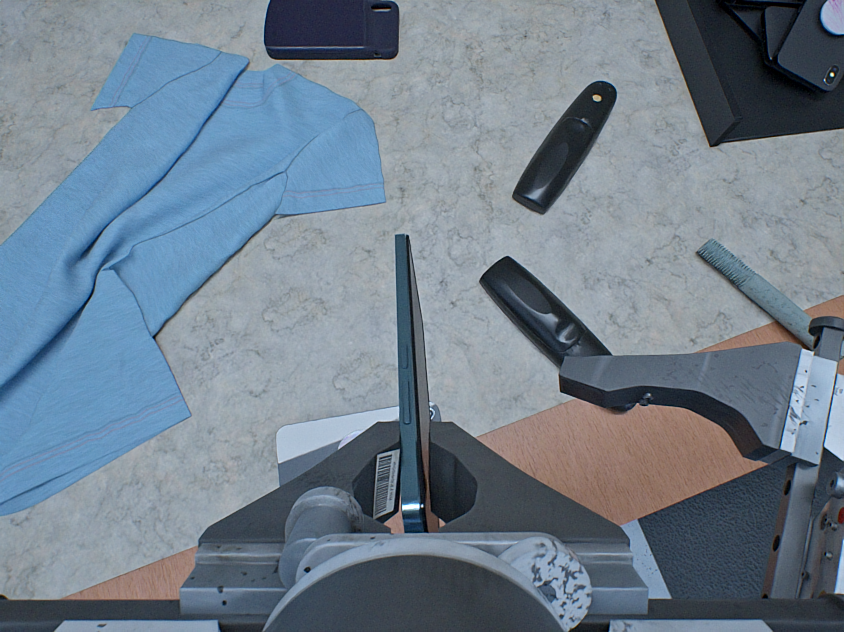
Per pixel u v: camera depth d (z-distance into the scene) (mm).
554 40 558
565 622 83
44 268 475
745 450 187
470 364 445
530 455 423
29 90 543
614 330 454
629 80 540
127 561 398
